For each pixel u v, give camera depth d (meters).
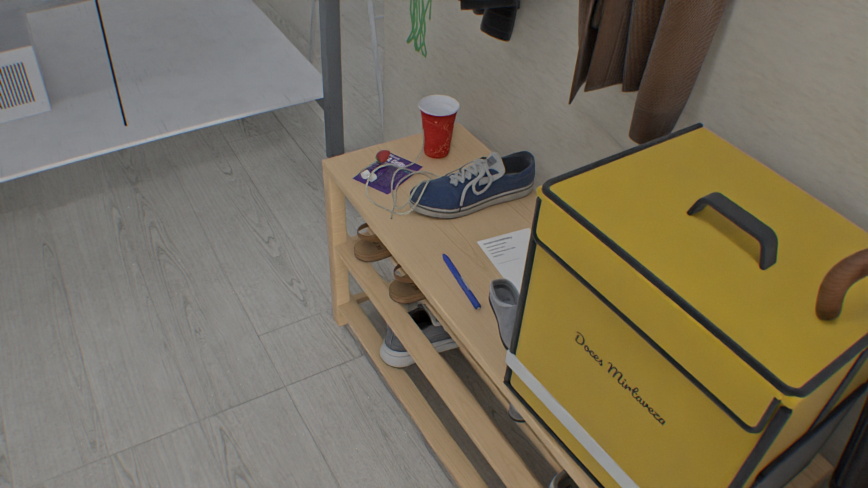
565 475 1.075
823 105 0.784
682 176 0.789
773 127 0.857
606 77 0.915
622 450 0.794
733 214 0.687
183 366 1.538
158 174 2.072
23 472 1.307
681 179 0.784
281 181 2.072
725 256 0.687
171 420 1.430
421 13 1.538
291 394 1.502
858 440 0.695
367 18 2.992
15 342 1.553
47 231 1.852
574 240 0.726
